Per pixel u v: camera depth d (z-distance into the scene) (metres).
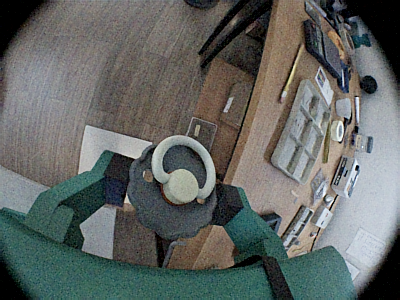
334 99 0.268
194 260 0.251
